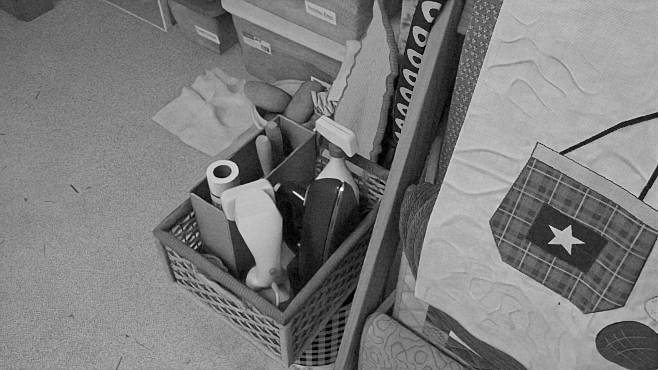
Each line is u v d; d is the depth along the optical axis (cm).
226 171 103.1
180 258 104.9
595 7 60.0
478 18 67.8
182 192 183.5
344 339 101.7
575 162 67.8
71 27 239.3
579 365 75.5
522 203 73.6
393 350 97.7
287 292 104.0
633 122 62.2
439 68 72.4
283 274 105.4
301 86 188.0
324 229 100.9
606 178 66.1
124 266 166.1
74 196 182.6
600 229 68.4
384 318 99.9
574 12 61.5
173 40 233.9
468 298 85.0
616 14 59.3
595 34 61.0
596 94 63.5
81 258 167.9
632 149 63.2
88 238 172.4
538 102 68.1
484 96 71.2
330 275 101.4
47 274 164.6
